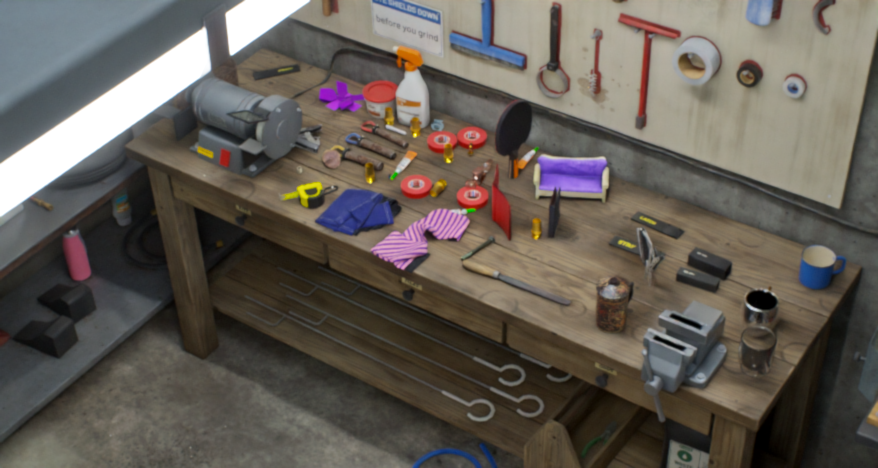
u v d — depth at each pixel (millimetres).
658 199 3904
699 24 3507
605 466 4045
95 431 4512
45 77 834
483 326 3732
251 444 4444
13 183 845
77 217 4206
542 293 3607
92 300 4664
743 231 3783
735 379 3356
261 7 988
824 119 3448
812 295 3576
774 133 3560
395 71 4293
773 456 4069
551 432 3888
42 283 4812
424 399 4297
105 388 4661
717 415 3384
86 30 869
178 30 916
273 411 4552
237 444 4447
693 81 3553
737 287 3610
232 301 4677
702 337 3270
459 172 4034
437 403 4282
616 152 3944
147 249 4934
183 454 4422
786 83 3432
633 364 3407
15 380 4452
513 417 4226
